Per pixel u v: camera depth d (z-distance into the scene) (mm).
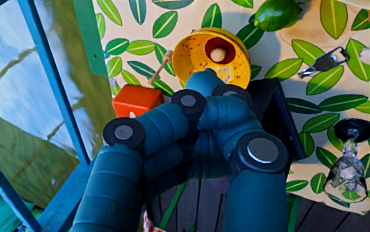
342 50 572
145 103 810
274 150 146
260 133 152
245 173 140
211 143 169
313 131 729
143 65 808
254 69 680
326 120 694
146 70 816
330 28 557
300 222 2308
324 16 548
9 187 1315
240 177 140
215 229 2953
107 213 115
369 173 746
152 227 1799
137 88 856
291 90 678
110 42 800
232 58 675
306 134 744
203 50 691
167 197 2897
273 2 526
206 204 2692
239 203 133
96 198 118
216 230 2953
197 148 169
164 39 724
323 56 593
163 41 729
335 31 557
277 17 525
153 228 1798
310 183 854
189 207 2856
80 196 1690
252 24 612
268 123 732
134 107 815
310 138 747
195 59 700
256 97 651
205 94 172
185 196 2748
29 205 6592
